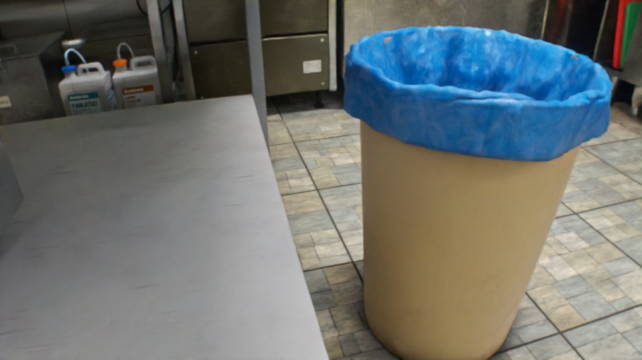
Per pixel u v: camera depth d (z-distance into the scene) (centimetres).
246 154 102.3
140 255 71.9
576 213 118.1
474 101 48.1
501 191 55.0
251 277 67.1
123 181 93.1
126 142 110.0
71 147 108.7
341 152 152.7
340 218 119.6
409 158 57.7
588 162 142.7
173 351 55.2
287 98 199.5
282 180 137.6
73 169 98.5
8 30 190.7
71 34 199.6
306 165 145.4
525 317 87.2
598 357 77.3
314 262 104.6
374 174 65.6
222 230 77.5
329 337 85.4
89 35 195.8
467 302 66.6
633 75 163.5
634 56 161.6
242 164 98.2
